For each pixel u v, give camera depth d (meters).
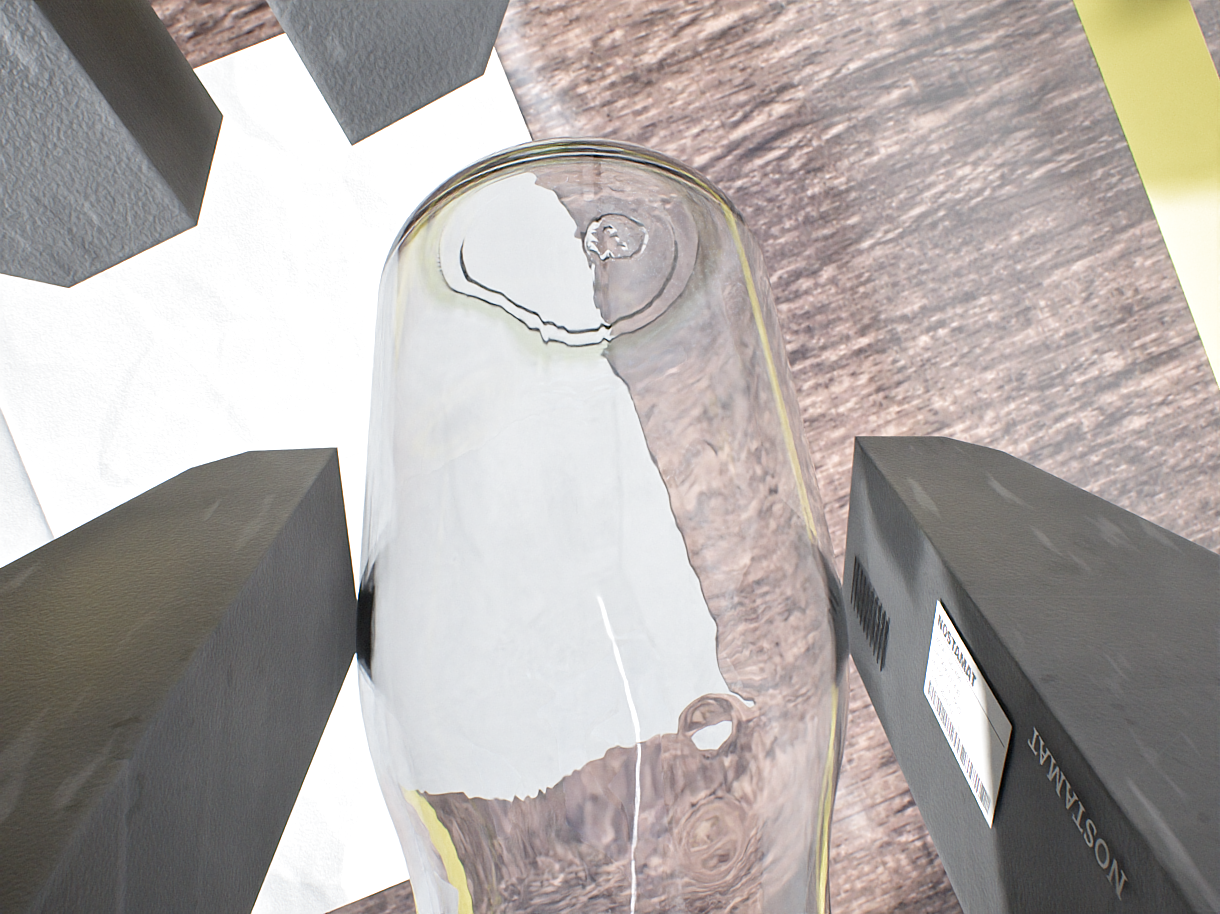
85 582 0.082
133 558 0.086
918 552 0.089
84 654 0.072
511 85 0.247
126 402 0.244
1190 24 0.255
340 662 0.110
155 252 0.243
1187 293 0.256
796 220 0.251
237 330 0.245
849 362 0.253
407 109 0.065
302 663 0.096
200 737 0.071
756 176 0.251
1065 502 0.093
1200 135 0.256
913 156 0.253
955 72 0.253
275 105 0.244
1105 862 0.056
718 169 0.250
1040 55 0.254
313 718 0.099
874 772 0.255
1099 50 0.254
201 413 0.245
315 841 0.248
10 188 0.062
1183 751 0.059
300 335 0.245
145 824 0.062
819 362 0.252
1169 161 0.256
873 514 0.104
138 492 0.244
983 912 0.075
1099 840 0.056
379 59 0.062
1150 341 0.256
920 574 0.089
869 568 0.106
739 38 0.250
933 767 0.086
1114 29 0.254
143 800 0.062
